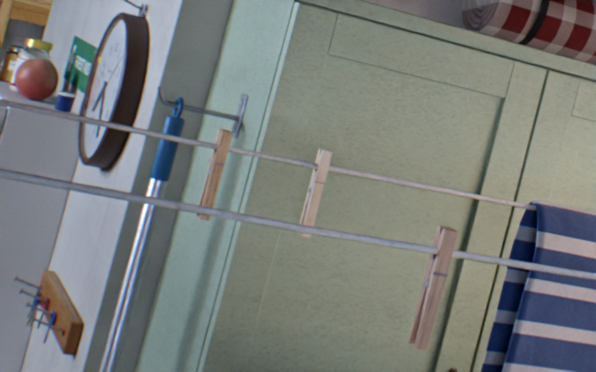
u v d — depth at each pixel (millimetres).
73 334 1788
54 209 2106
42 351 1995
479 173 1696
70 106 2172
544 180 1738
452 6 1968
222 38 1793
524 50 1696
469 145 1684
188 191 1755
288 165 1553
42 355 1988
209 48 1785
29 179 690
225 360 1537
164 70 1757
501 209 1708
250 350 1560
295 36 1542
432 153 1658
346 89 1590
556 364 1267
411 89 1635
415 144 1645
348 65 1589
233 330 1538
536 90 1718
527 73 1709
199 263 1631
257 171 1535
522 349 1243
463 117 1676
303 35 1547
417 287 1666
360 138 1606
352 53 1581
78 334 1792
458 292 1687
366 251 1624
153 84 1785
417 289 1666
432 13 1952
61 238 2079
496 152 1696
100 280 1776
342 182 1599
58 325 1851
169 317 1689
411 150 1643
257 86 1600
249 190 1533
